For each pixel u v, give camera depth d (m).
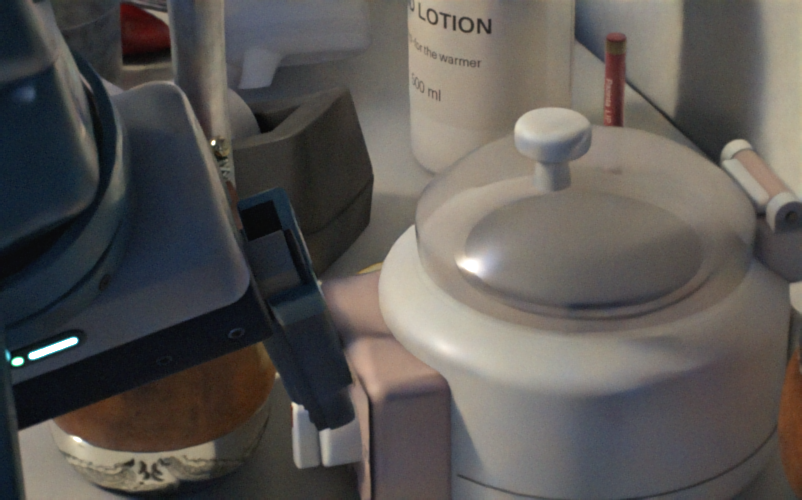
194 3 0.826
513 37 0.976
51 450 0.845
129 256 0.502
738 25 1.015
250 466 0.834
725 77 1.036
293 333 0.562
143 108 0.519
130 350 0.526
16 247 0.466
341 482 0.824
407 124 1.070
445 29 0.980
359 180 0.960
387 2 1.192
